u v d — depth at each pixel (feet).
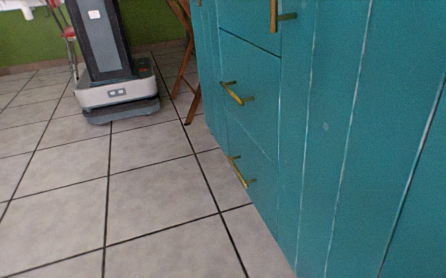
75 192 3.851
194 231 3.076
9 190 4.036
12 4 8.722
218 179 3.790
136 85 5.187
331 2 1.164
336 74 1.238
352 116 1.208
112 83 5.121
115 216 3.387
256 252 2.778
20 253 3.052
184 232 3.078
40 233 3.271
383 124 1.049
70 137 5.247
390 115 1.008
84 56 4.866
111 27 4.721
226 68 2.819
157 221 3.253
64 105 6.669
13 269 2.885
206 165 4.086
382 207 1.155
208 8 2.943
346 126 1.254
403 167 1.006
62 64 9.915
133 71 5.205
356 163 1.247
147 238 3.057
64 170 4.334
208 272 2.645
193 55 9.422
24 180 4.210
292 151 1.828
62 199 3.752
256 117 2.321
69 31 6.687
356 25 1.064
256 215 3.184
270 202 2.475
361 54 1.074
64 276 2.758
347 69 1.165
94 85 5.066
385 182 1.107
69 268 2.830
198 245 2.915
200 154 4.344
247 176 2.992
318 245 1.782
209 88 3.790
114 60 4.977
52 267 2.860
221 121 3.560
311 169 1.644
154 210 3.410
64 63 9.918
